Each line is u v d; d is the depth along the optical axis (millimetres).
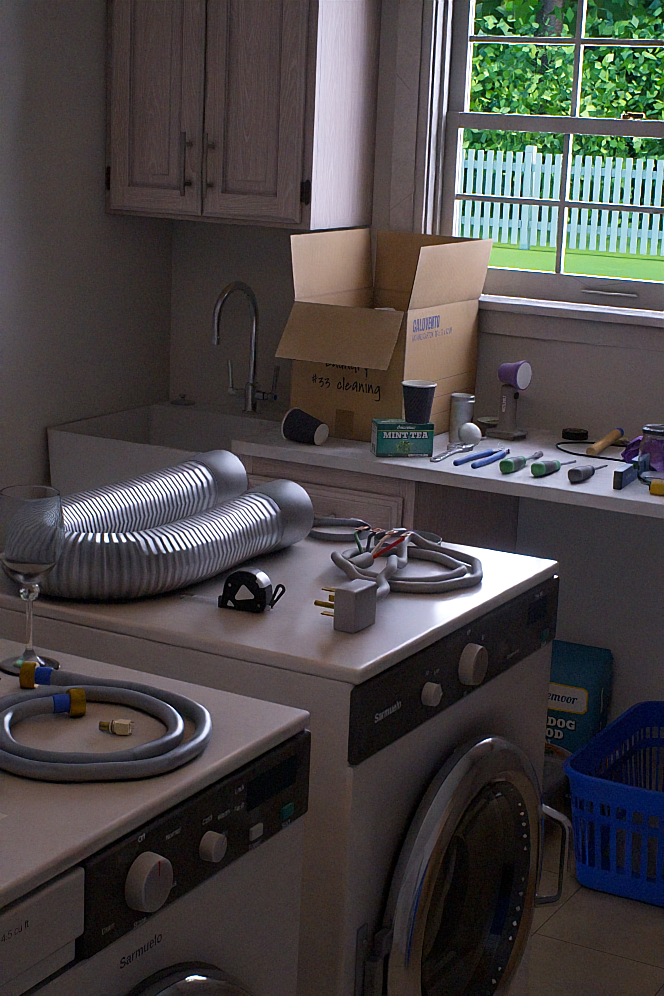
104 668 2226
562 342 4365
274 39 4225
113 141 4491
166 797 1853
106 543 2488
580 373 4356
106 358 4674
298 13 4175
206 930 1978
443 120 4455
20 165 4255
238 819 1991
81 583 2479
